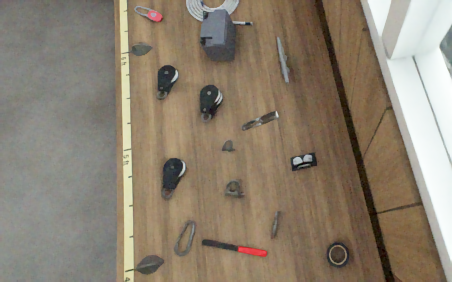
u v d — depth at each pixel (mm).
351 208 906
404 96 485
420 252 511
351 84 846
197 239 892
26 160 1795
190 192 932
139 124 1002
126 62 1070
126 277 867
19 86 1935
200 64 1062
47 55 1997
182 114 1008
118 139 988
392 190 620
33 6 2111
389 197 666
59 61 1982
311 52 1066
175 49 1082
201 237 893
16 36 2042
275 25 1102
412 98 484
